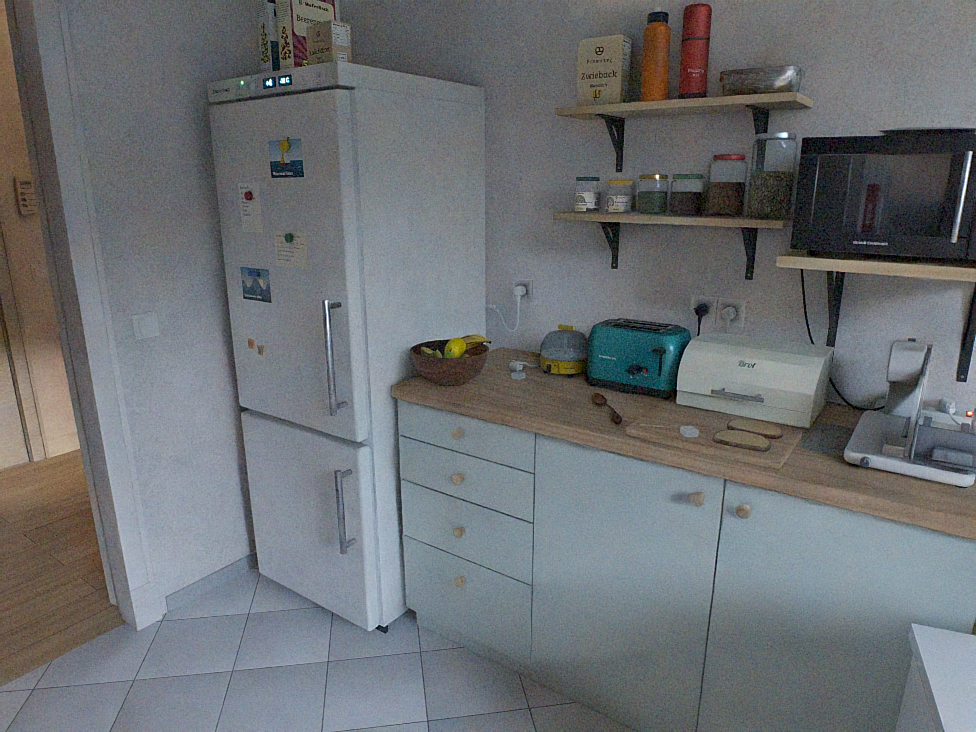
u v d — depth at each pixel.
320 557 2.245
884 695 1.374
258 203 2.010
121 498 2.160
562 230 2.219
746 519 1.469
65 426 3.790
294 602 2.440
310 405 2.085
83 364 2.036
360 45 2.549
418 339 2.143
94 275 1.982
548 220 2.242
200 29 2.137
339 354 1.948
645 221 1.838
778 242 1.832
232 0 2.209
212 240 2.298
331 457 2.082
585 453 1.682
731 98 1.635
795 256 1.483
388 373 2.053
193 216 2.226
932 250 1.325
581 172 2.131
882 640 1.352
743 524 1.476
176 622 2.324
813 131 1.718
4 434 3.540
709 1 1.792
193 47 2.128
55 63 1.803
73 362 2.107
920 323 1.674
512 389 1.962
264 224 2.018
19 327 3.501
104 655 2.153
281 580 2.428
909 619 1.312
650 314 2.103
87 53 1.878
